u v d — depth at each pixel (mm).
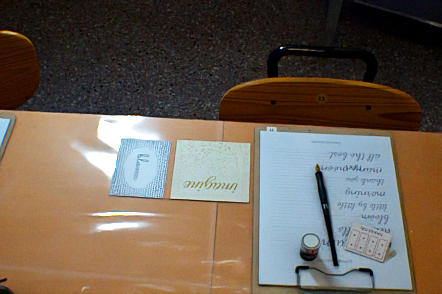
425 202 1125
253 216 1101
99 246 1065
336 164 1170
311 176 1152
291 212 1103
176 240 1074
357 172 1158
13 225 1089
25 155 1185
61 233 1080
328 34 2418
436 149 1201
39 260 1047
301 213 1102
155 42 2546
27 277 1027
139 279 1027
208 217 1103
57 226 1089
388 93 1275
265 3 2707
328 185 1140
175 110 2317
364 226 1066
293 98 1306
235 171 1162
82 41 2549
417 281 1027
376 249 1050
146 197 1128
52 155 1186
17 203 1117
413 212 1111
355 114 1320
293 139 1206
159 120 1242
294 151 1188
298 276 1026
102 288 1017
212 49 2522
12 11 2668
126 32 2584
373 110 1306
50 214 1104
